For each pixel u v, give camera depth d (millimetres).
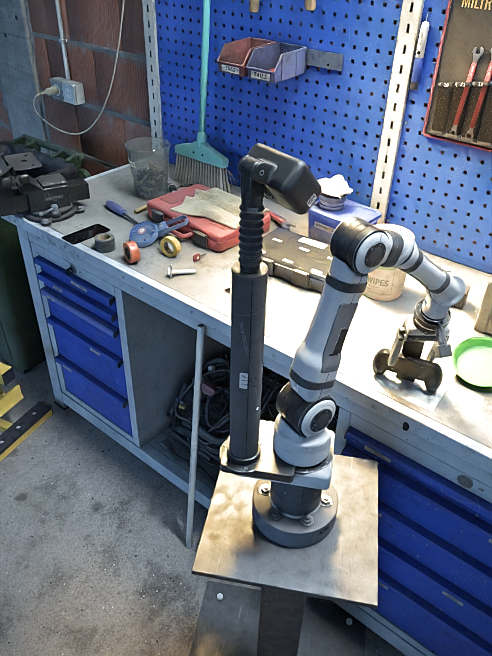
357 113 1746
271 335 1435
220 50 1965
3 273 2297
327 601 1811
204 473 2068
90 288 1849
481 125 1531
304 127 1887
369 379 1308
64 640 1695
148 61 2183
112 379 2070
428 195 1716
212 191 1987
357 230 843
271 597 1290
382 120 1705
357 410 1336
